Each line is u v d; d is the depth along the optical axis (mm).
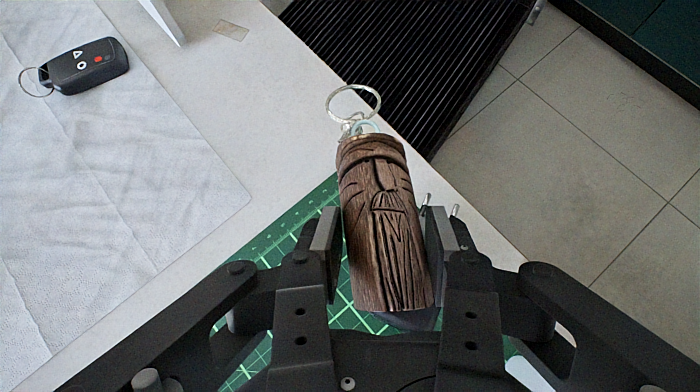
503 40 1135
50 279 263
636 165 1191
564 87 1295
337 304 246
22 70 296
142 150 293
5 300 259
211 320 96
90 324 251
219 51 321
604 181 1179
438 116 1058
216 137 294
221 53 321
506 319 106
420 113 1070
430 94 1083
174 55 322
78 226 275
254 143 291
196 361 93
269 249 260
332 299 129
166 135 296
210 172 284
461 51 1129
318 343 76
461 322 80
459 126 1265
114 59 304
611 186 1172
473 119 1271
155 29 333
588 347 83
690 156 1192
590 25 1348
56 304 257
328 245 124
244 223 270
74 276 263
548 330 103
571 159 1208
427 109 1066
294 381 65
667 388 68
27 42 333
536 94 1293
